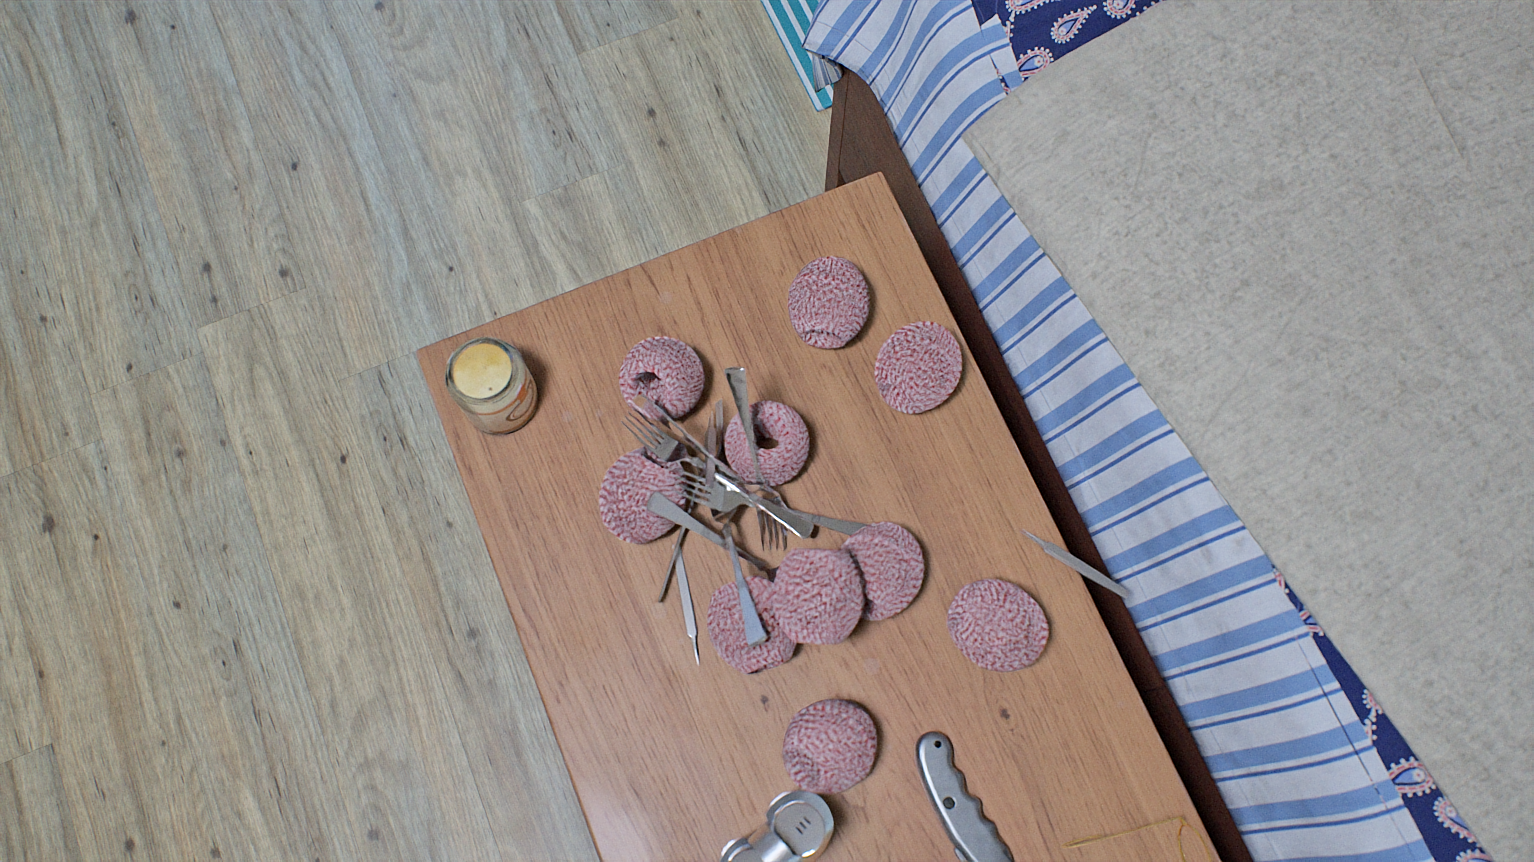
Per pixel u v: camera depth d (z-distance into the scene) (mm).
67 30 1840
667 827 1089
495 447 1184
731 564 1151
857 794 1095
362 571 1617
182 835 1530
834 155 1627
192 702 1574
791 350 1208
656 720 1114
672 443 1140
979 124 1191
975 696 1117
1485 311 1105
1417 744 1002
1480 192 1133
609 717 1115
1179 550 1121
